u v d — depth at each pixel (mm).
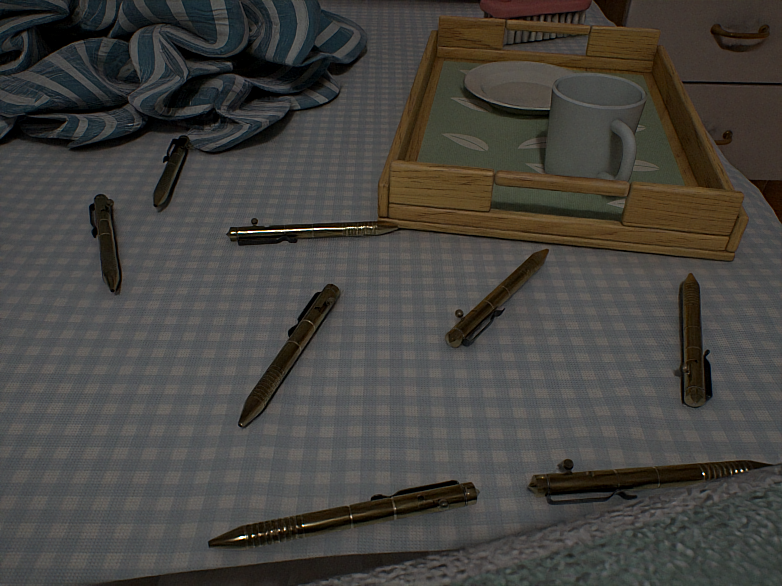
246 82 696
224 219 570
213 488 360
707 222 514
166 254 528
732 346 456
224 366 433
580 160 579
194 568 324
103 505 353
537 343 455
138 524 344
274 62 725
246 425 394
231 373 428
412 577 165
